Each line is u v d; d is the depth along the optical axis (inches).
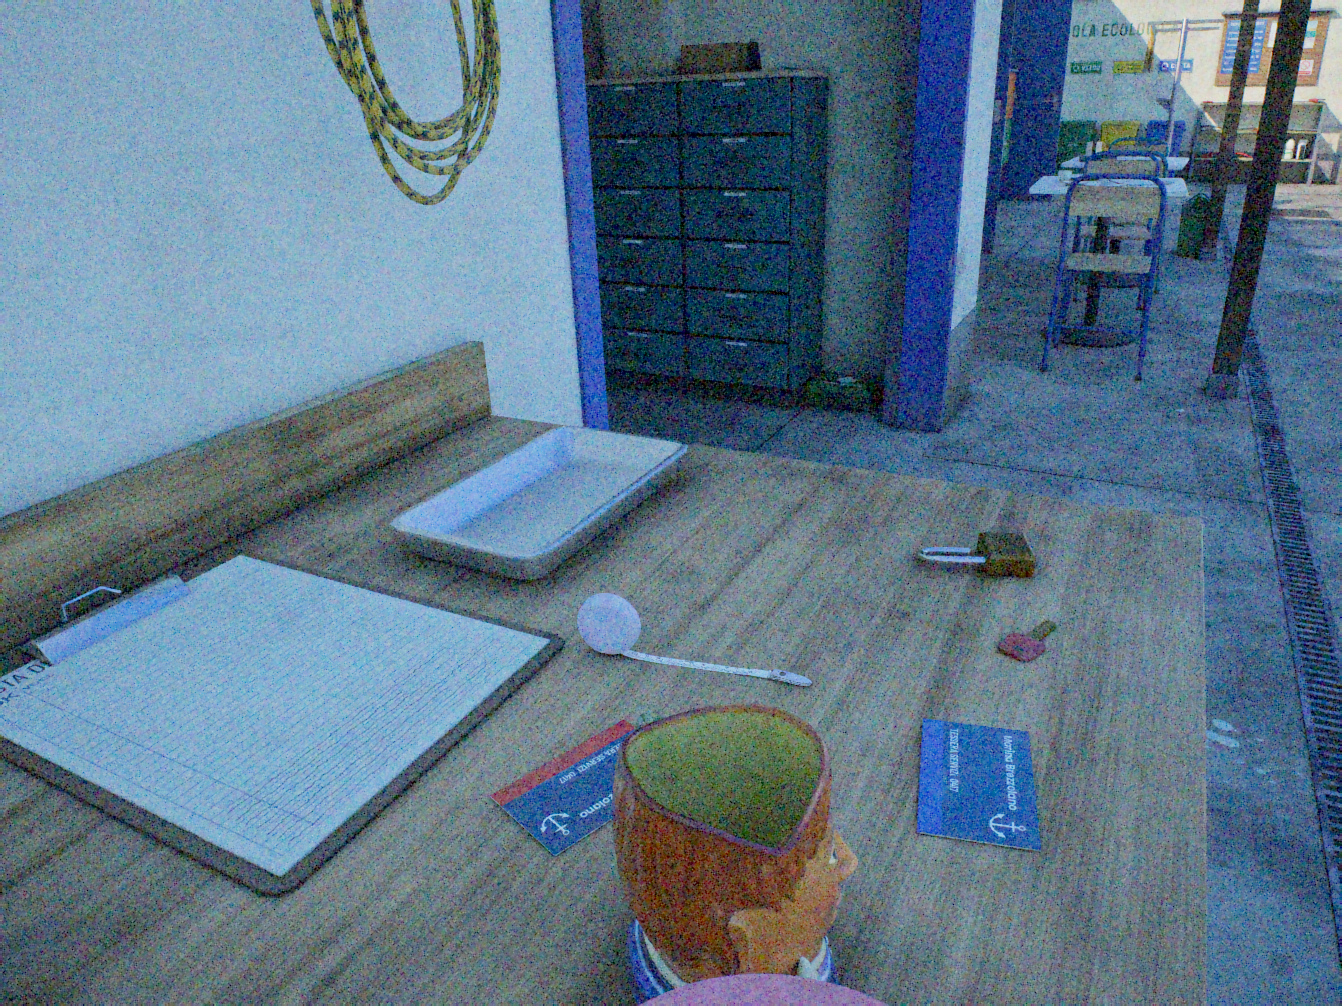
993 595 23.80
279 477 29.61
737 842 10.76
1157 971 13.49
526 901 15.19
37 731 19.48
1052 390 149.10
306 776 17.96
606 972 13.88
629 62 138.66
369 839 16.58
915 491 30.08
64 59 22.43
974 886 15.14
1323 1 407.54
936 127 116.90
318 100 29.47
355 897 15.35
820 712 19.59
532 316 41.69
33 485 23.50
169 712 20.00
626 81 135.06
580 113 42.03
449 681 20.80
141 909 15.19
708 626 22.91
